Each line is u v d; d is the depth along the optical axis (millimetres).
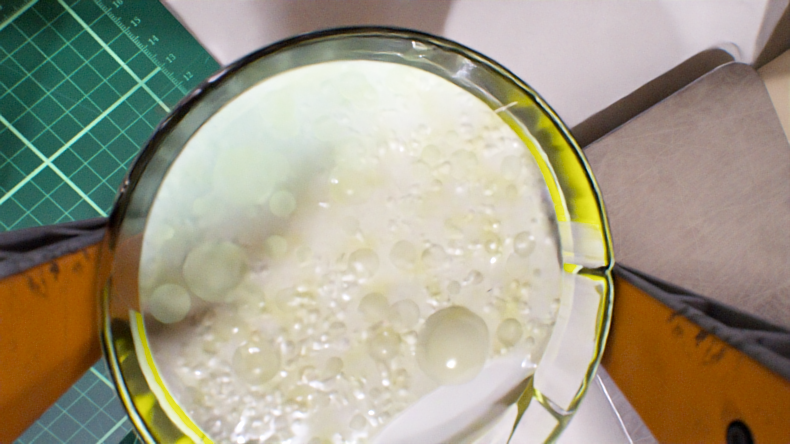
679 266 275
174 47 228
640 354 88
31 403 67
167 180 91
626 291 96
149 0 225
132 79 225
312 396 99
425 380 105
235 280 96
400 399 104
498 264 108
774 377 60
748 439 62
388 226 102
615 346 97
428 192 104
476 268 107
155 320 92
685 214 274
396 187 102
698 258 277
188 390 94
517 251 109
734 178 280
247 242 96
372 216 101
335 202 100
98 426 229
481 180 106
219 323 95
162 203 92
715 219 279
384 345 104
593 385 288
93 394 228
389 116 101
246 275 96
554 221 111
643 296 90
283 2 241
